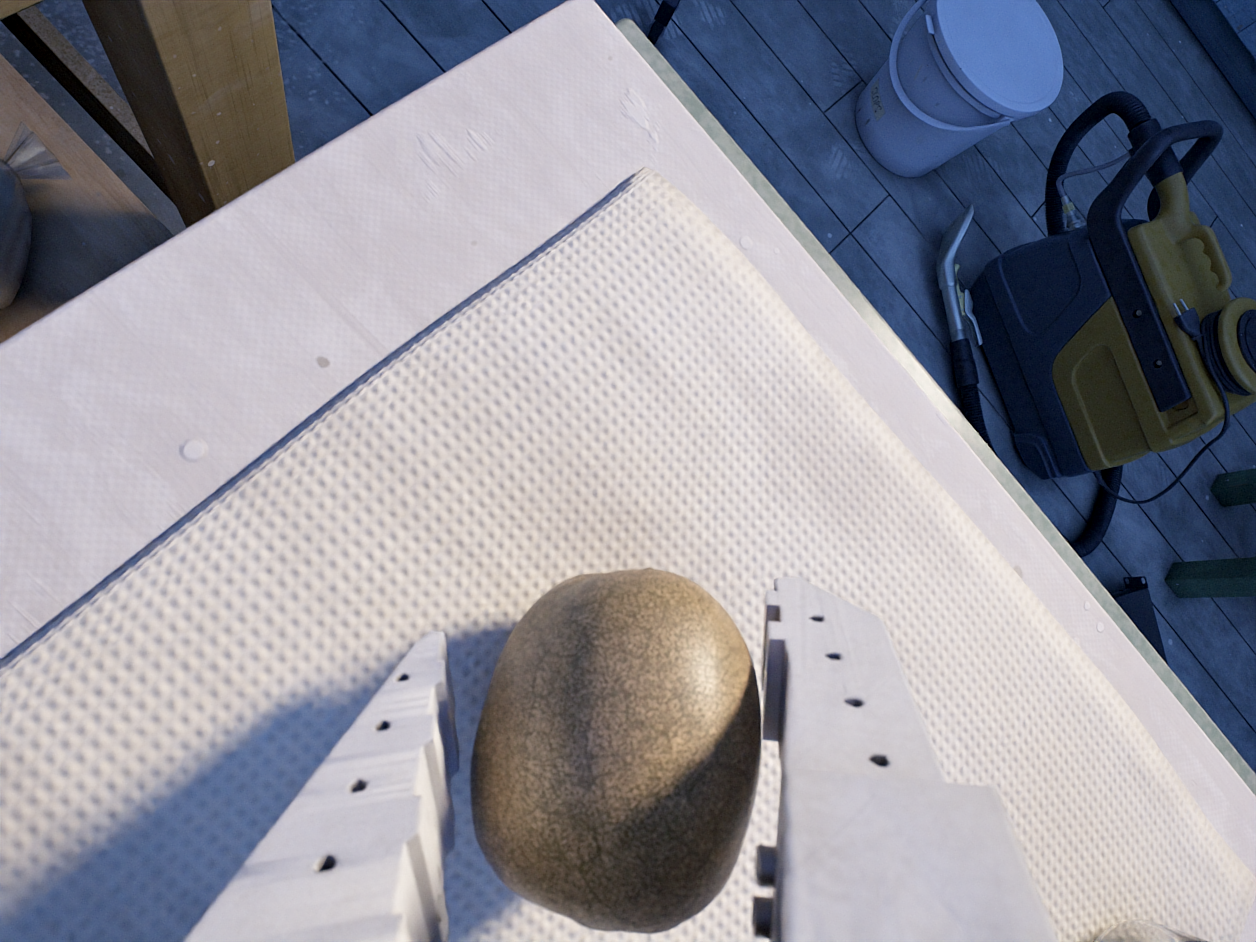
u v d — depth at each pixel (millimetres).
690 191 155
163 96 407
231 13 381
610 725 81
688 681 84
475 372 129
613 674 83
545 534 128
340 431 120
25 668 100
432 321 130
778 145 1278
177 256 117
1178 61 1798
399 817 70
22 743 98
